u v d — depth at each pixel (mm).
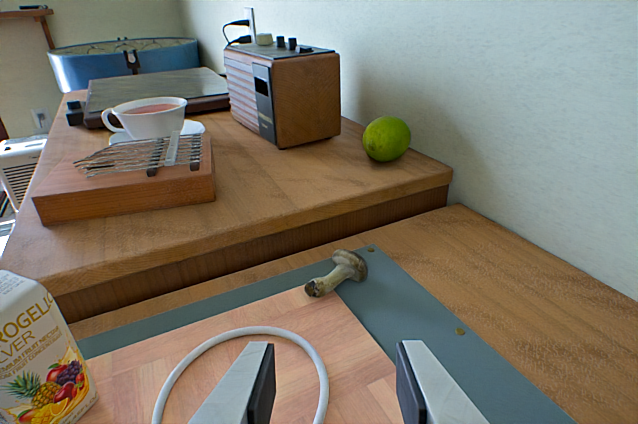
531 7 355
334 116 576
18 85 1845
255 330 308
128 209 416
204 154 469
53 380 226
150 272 373
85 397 249
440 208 484
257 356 116
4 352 198
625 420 242
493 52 402
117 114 552
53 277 331
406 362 112
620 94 308
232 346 301
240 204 427
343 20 642
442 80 476
